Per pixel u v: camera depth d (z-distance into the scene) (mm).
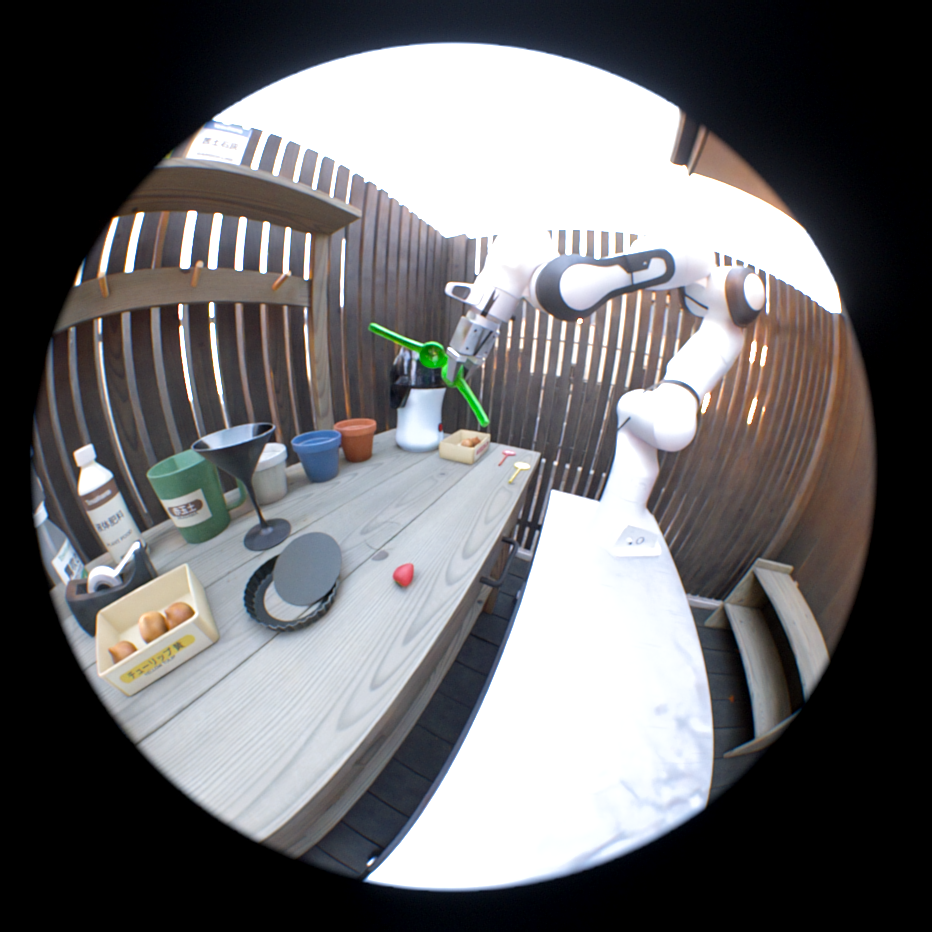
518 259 287
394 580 261
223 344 342
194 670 105
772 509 562
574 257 229
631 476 440
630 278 233
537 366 973
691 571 872
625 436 468
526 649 300
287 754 79
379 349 761
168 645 95
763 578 482
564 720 195
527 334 939
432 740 501
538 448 1108
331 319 563
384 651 180
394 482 489
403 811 269
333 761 86
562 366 920
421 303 877
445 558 301
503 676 262
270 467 350
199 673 105
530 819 85
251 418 1666
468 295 341
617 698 206
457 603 237
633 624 314
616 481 476
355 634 192
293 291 392
